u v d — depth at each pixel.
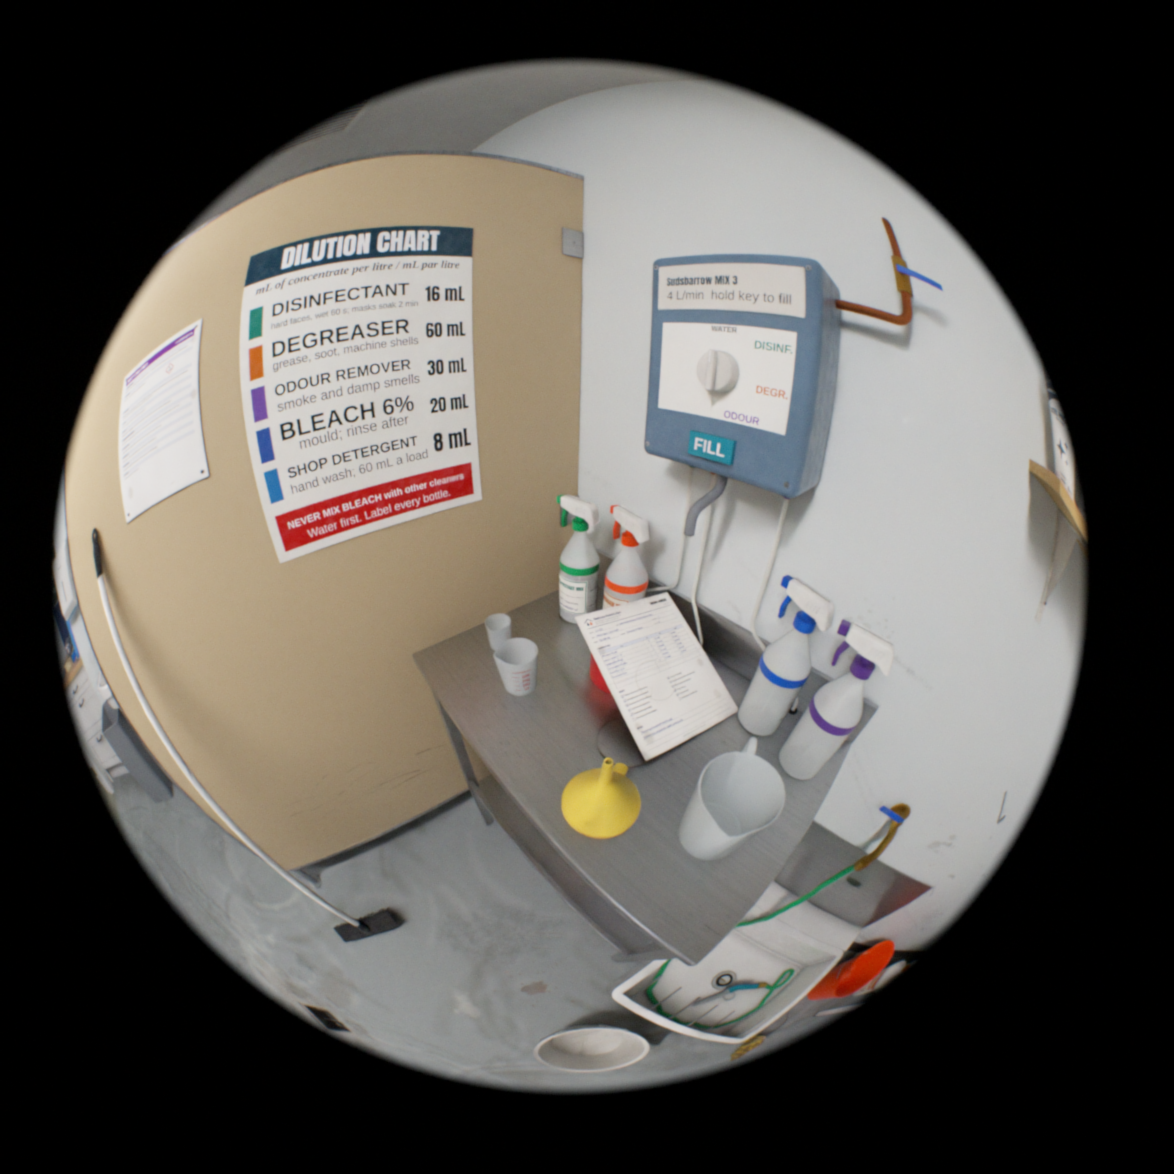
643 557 0.840
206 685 0.474
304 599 0.587
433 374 0.582
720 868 0.382
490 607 0.904
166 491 0.328
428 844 1.105
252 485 0.451
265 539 0.499
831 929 0.527
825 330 0.311
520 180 0.450
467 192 0.416
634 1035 0.338
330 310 0.410
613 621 0.691
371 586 0.675
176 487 0.342
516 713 0.630
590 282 0.656
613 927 0.672
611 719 0.621
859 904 0.500
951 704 0.358
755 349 0.373
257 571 0.506
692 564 0.738
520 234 0.531
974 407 0.230
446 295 0.521
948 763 0.353
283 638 0.579
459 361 0.600
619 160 0.426
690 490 0.645
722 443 0.454
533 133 0.481
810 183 0.216
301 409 0.459
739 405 0.422
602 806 0.438
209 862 0.615
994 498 0.247
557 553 0.979
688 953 0.276
